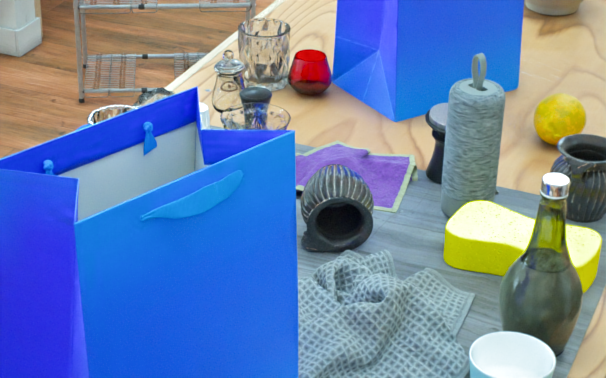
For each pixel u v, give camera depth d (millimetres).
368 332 1468
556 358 1506
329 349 1445
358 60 2109
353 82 2120
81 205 1246
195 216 1153
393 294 1471
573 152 1789
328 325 1467
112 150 1243
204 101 2091
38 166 1185
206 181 1149
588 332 1556
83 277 1081
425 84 2043
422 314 1481
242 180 1182
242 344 1250
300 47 2289
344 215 1751
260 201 1208
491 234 1652
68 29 4950
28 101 4396
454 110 1704
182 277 1164
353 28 2092
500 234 1652
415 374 1463
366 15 2069
